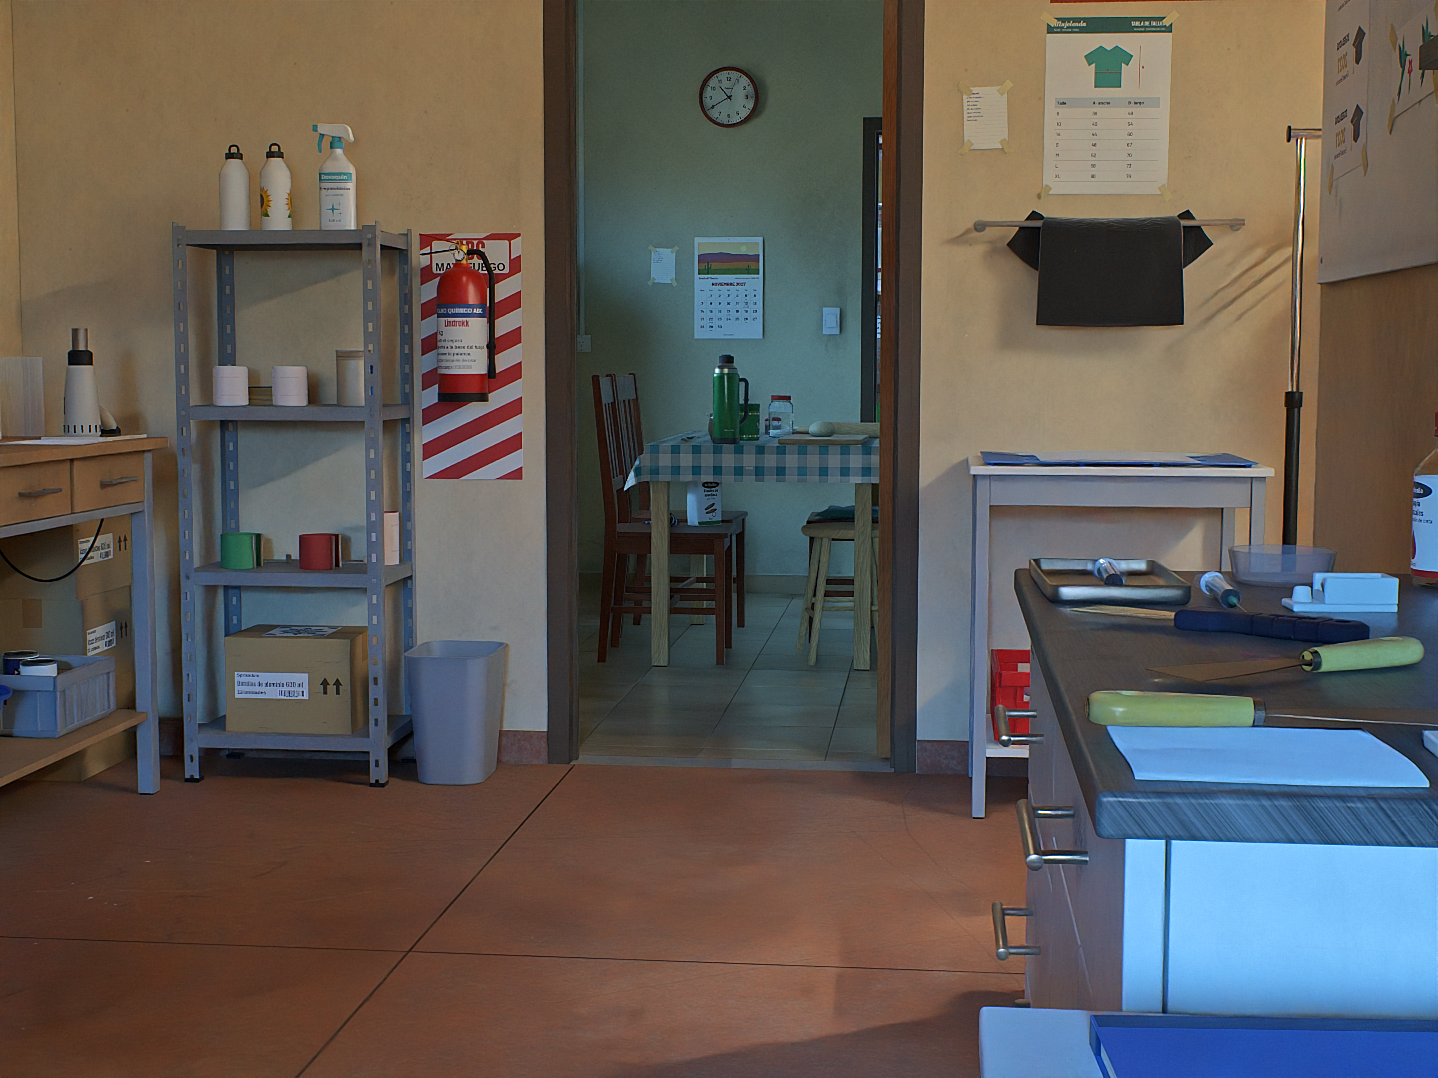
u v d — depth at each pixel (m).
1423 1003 0.873
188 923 3.612
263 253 4.996
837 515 7.170
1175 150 4.720
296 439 5.031
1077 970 1.161
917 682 4.910
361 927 3.588
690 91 8.523
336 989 3.237
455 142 4.914
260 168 4.976
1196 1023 0.735
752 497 8.657
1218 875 0.878
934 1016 3.109
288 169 4.752
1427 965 0.872
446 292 4.796
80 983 3.266
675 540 6.636
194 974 3.314
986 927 3.594
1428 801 0.852
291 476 5.042
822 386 8.578
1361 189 2.372
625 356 8.663
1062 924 1.298
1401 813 0.852
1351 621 1.315
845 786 4.773
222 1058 2.918
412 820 4.417
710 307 8.590
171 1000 3.180
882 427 4.994
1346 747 0.950
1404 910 0.870
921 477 4.861
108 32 4.988
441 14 4.888
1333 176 2.535
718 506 6.908
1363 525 2.398
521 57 4.876
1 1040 2.993
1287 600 1.502
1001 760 4.894
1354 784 0.874
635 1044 2.980
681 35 8.505
